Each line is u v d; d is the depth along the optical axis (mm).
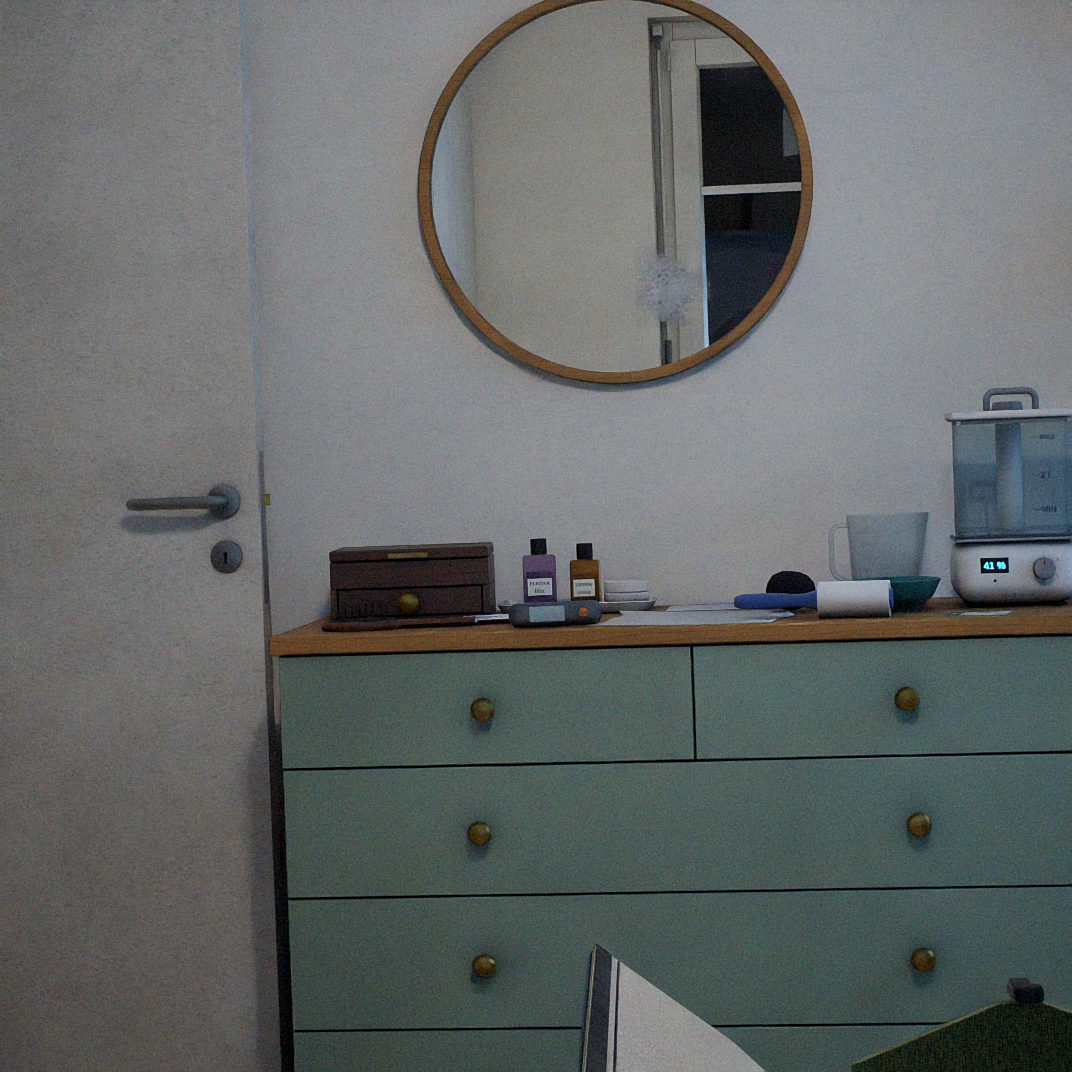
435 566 3907
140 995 4043
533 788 3655
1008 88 4011
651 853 3641
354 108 4123
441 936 3678
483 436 4120
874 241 4042
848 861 3611
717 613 3832
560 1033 3664
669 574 4096
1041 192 4011
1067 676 3569
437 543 4134
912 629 3582
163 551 4008
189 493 3997
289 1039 4191
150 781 4027
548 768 3652
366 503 4144
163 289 3991
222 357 3979
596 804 3646
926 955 3573
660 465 4091
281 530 4161
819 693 3607
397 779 3676
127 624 4023
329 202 4133
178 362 3992
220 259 3973
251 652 3989
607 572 4107
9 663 4060
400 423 4134
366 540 4147
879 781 3602
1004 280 4023
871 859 3607
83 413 4022
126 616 4023
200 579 3999
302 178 4136
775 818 3620
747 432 4074
